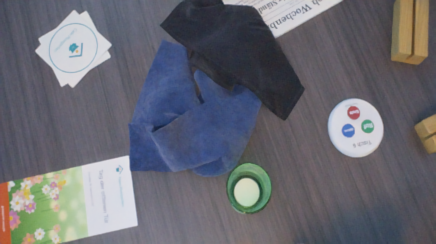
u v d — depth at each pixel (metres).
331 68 0.683
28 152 0.650
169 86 0.647
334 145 0.646
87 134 0.657
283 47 0.693
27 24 0.707
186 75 0.662
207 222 0.621
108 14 0.710
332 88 0.674
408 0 0.678
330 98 0.670
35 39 0.699
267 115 0.663
